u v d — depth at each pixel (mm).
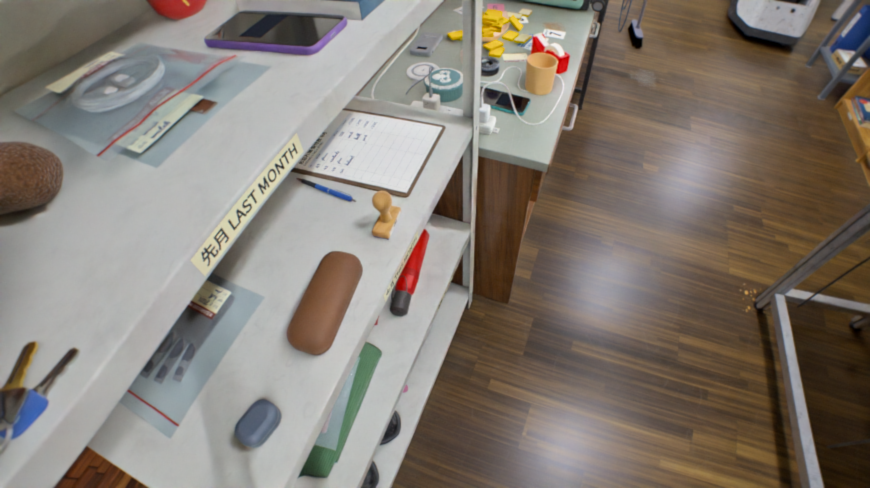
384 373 902
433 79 1028
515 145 941
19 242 255
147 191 279
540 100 1043
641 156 1947
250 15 426
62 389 192
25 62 401
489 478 1163
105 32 466
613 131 2059
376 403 863
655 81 2341
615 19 2839
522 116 1004
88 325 215
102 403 204
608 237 1666
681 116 2137
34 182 249
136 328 217
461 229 1131
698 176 1863
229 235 275
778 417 1208
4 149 241
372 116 854
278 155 302
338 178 751
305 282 626
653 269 1568
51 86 357
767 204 1752
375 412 852
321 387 530
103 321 216
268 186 301
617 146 1997
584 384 1320
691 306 1467
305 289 619
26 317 219
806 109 2192
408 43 1232
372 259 647
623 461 1169
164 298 233
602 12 1713
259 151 298
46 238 256
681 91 2282
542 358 1379
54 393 191
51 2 407
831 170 1881
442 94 1023
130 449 478
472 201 1019
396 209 684
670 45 2616
